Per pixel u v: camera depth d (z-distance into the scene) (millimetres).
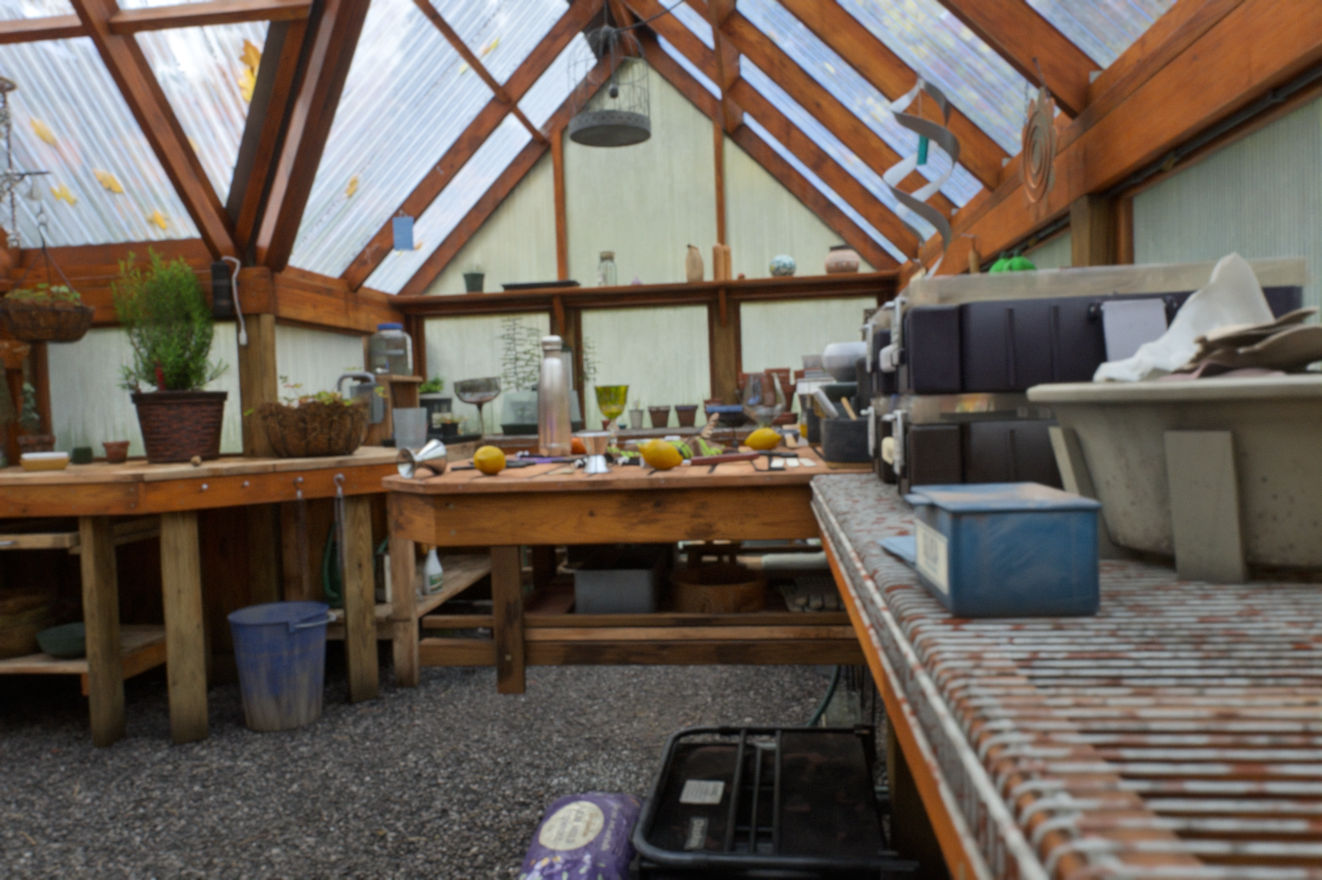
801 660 1437
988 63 1979
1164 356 675
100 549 2613
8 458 3140
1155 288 1044
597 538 1443
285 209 2897
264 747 2565
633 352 4241
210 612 3212
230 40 2640
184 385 2958
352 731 2670
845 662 1429
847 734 1936
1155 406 547
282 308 3193
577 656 1478
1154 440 557
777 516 1409
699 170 4174
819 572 1768
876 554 682
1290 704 340
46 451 3080
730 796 1715
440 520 1472
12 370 3125
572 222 4251
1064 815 266
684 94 4160
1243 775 357
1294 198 1126
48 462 2750
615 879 1617
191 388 2966
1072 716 338
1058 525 470
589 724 2660
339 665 3382
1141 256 1582
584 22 3596
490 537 1463
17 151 2940
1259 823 248
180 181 2817
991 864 306
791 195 4130
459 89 3427
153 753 2557
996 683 377
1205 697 379
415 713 2820
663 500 1429
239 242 3101
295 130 2727
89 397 3212
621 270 4233
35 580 3084
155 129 2705
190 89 2745
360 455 2975
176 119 2805
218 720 2820
